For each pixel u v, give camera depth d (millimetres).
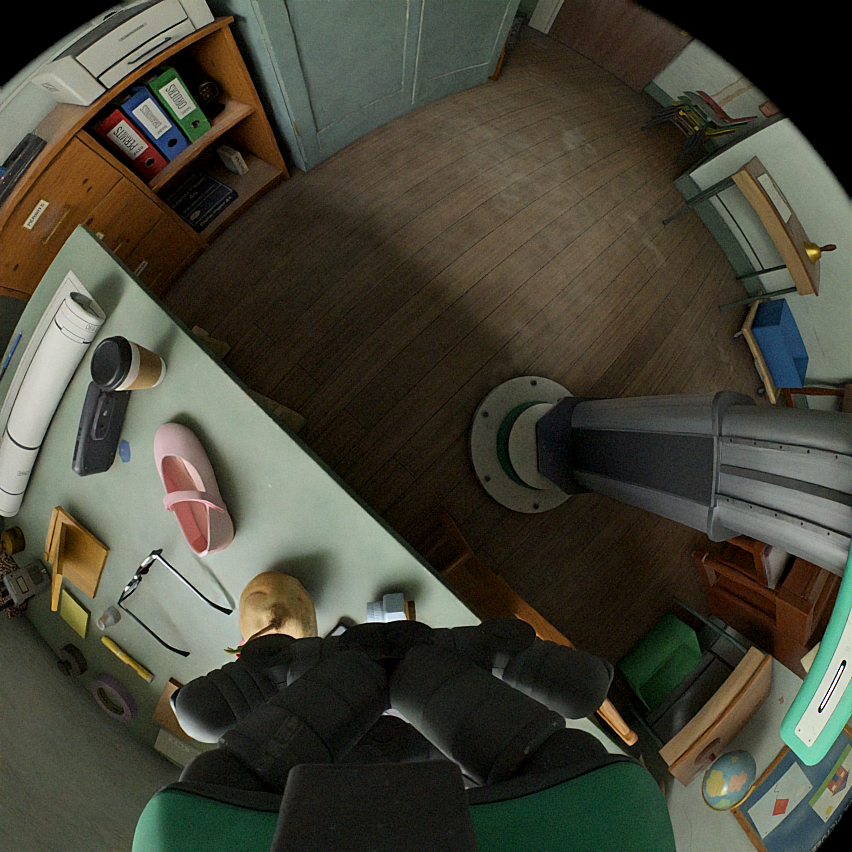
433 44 433
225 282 1047
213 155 836
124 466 421
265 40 245
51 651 522
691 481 508
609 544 1244
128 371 305
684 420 508
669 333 1056
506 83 763
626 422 713
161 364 376
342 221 1003
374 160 935
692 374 1088
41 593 472
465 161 928
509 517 1221
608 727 1446
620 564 1263
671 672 1261
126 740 533
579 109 772
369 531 439
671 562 1266
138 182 503
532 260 1025
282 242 1019
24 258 378
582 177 909
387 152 924
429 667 70
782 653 680
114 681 499
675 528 1232
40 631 493
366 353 1110
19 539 433
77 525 422
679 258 964
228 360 1110
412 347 1105
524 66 694
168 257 875
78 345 344
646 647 1288
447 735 56
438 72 619
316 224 1004
